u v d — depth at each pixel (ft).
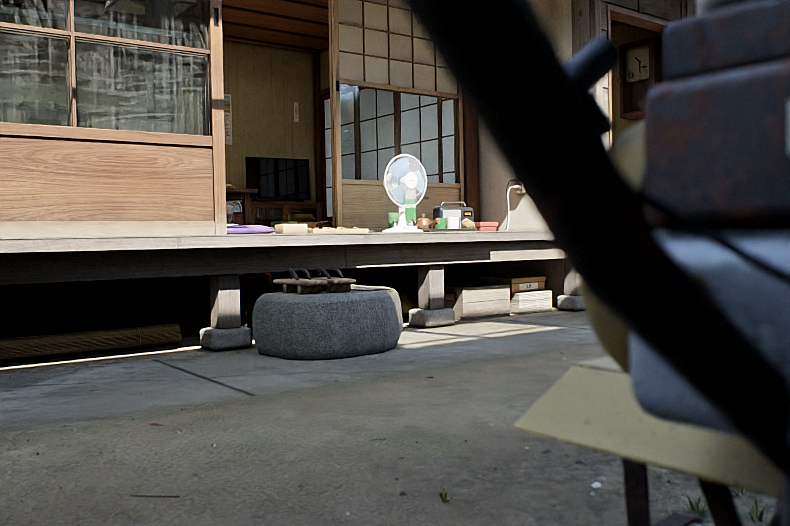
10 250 7.508
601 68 1.395
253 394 6.778
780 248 1.032
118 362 8.724
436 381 7.240
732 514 1.747
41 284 11.209
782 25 1.072
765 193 1.039
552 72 0.715
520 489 4.097
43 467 4.634
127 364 8.571
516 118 0.724
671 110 1.153
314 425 5.606
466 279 14.344
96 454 4.912
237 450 4.966
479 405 6.172
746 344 0.952
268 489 4.174
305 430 5.463
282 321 8.673
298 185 26.428
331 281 8.908
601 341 1.409
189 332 11.016
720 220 1.105
